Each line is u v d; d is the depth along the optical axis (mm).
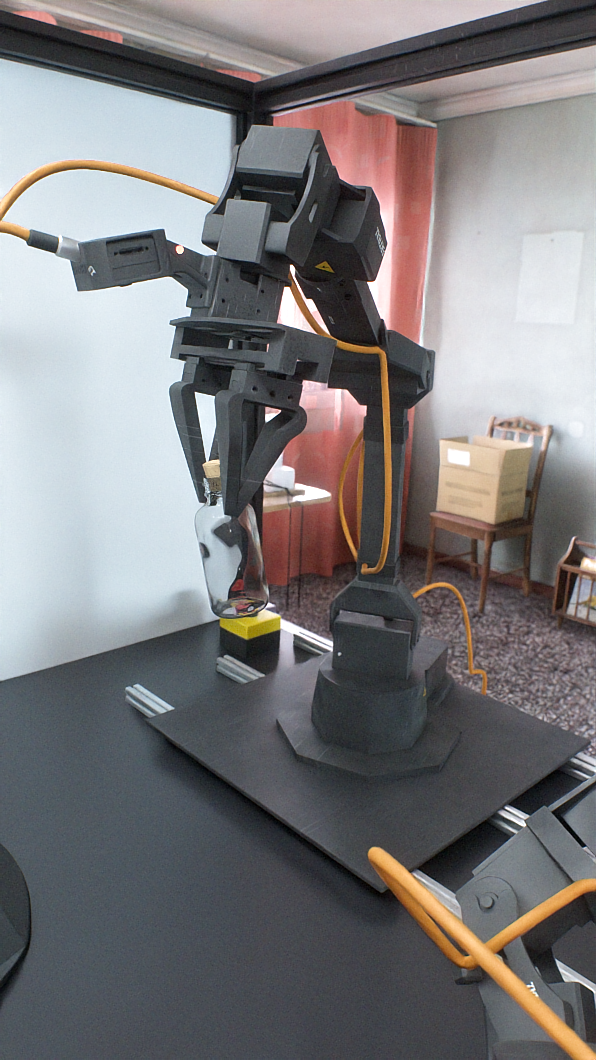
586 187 3674
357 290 571
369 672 883
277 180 453
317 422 4381
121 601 1167
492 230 4087
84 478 1080
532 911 332
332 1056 531
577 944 639
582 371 3839
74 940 623
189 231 1108
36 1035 536
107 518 1119
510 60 828
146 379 1113
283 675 1055
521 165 3904
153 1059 523
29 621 1069
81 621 1126
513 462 3787
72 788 827
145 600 1197
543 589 4180
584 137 3641
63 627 1108
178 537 1215
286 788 800
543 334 3964
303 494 2989
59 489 1057
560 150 3739
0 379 968
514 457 3777
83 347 1036
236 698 986
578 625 3798
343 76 973
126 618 1180
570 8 742
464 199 4182
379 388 733
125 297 1062
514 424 4102
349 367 705
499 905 365
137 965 602
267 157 451
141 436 1129
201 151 1092
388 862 277
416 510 4771
